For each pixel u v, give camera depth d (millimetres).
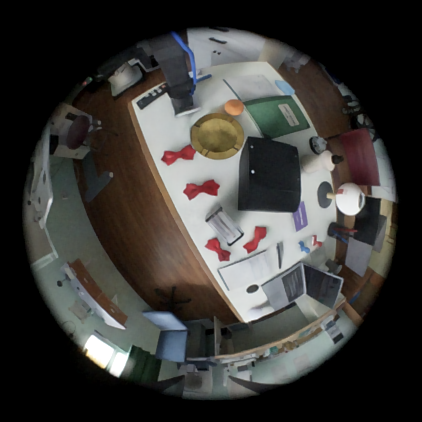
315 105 812
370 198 363
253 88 286
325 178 361
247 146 249
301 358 503
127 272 1363
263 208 264
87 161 915
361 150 292
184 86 183
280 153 240
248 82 278
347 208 236
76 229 844
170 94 209
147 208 1158
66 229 704
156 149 350
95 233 1107
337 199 277
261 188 245
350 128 771
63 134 462
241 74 267
